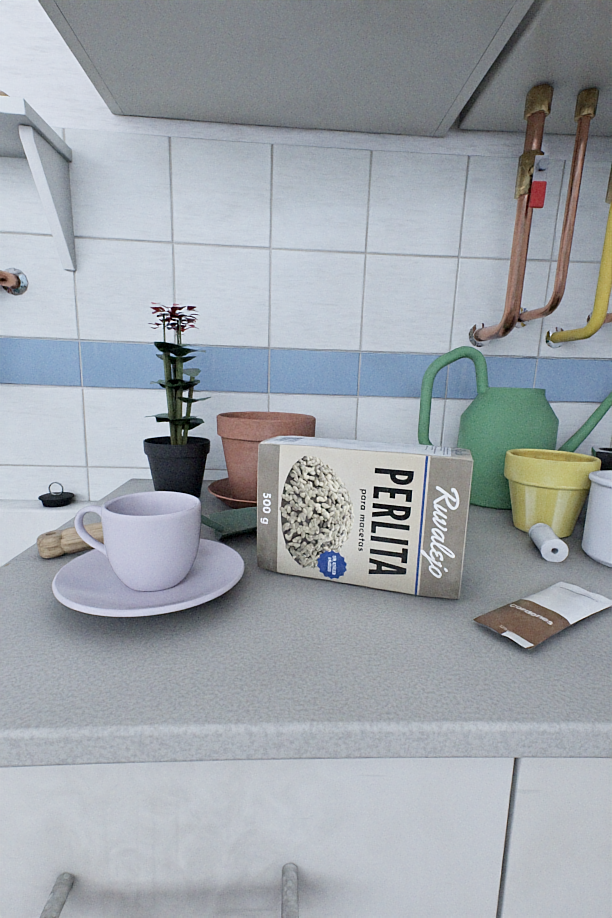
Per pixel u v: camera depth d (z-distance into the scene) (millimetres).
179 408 652
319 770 267
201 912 281
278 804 270
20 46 674
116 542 348
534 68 580
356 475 393
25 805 261
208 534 533
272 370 773
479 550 512
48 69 681
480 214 744
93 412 771
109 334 749
